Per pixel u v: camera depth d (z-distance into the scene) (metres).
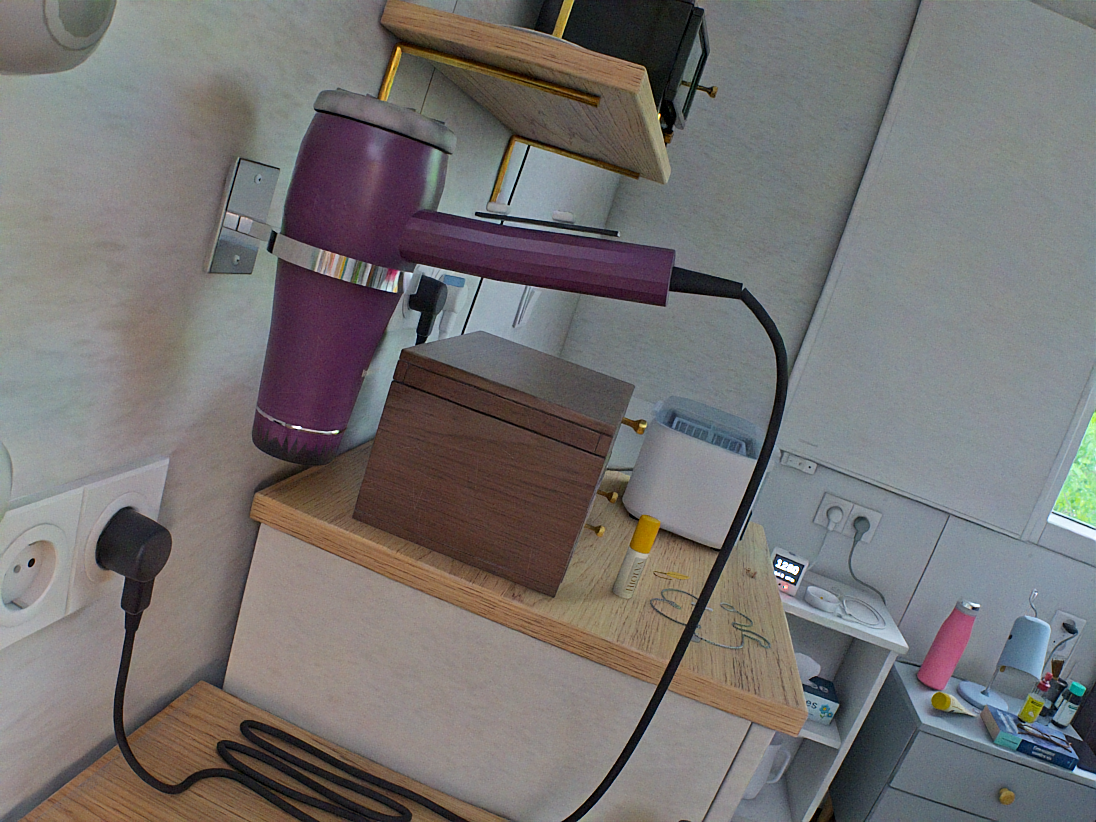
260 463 0.622
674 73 0.777
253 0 0.402
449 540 0.603
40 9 0.164
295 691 0.628
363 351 0.458
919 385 1.825
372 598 0.601
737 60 1.837
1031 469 1.796
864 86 1.787
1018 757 1.521
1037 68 1.661
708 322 1.943
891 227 1.787
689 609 0.658
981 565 1.884
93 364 0.391
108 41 0.318
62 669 0.446
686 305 1.947
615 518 0.833
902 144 1.754
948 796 1.568
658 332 1.970
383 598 0.599
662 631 0.599
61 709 0.456
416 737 0.612
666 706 0.568
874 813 1.606
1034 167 1.697
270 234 0.443
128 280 0.395
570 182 1.380
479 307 1.099
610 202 1.916
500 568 0.600
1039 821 1.534
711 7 1.830
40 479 0.379
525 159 0.993
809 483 1.943
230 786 0.515
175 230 0.418
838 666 1.964
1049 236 1.713
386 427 0.598
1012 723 1.599
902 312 1.810
